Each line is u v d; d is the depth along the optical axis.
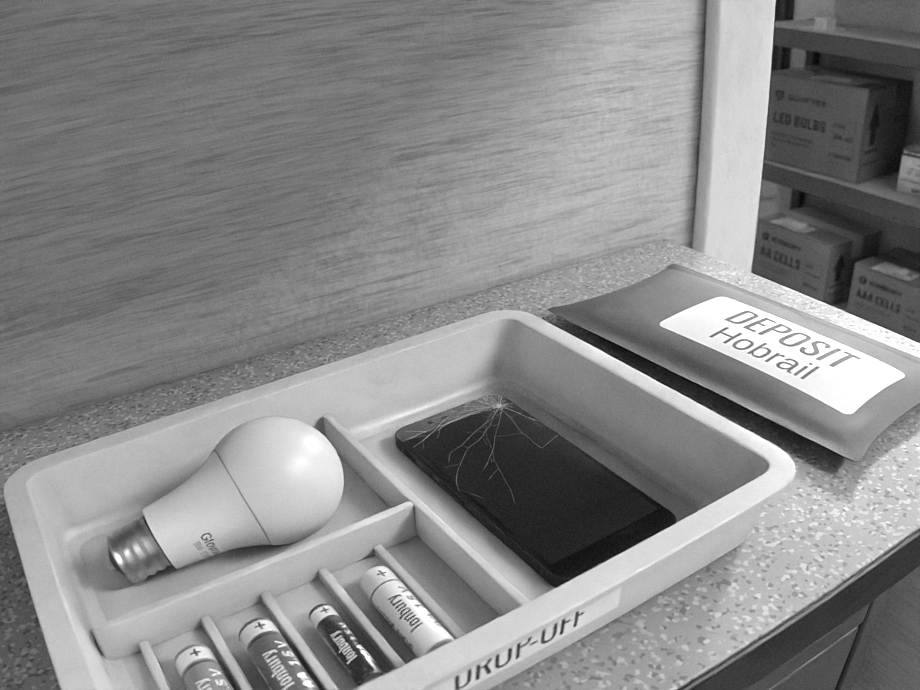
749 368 0.454
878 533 0.350
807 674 0.471
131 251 0.469
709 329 0.493
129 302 0.481
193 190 0.474
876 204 1.919
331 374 0.422
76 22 0.402
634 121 0.622
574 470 0.389
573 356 0.431
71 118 0.421
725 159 0.668
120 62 0.422
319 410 0.424
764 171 2.192
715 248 0.706
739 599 0.323
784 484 0.321
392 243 0.559
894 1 1.977
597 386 0.421
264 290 0.524
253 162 0.486
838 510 0.366
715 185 0.674
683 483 0.381
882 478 0.384
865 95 1.889
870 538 0.347
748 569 0.338
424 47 0.510
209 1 0.433
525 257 0.623
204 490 0.337
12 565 0.359
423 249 0.573
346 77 0.493
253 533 0.338
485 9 0.520
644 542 0.296
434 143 0.543
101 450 0.368
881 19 2.030
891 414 0.413
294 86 0.479
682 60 0.622
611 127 0.613
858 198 1.959
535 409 0.453
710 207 0.682
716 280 0.579
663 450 0.390
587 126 0.601
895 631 0.552
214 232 0.491
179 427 0.386
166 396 0.493
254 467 0.333
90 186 0.442
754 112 0.663
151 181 0.459
